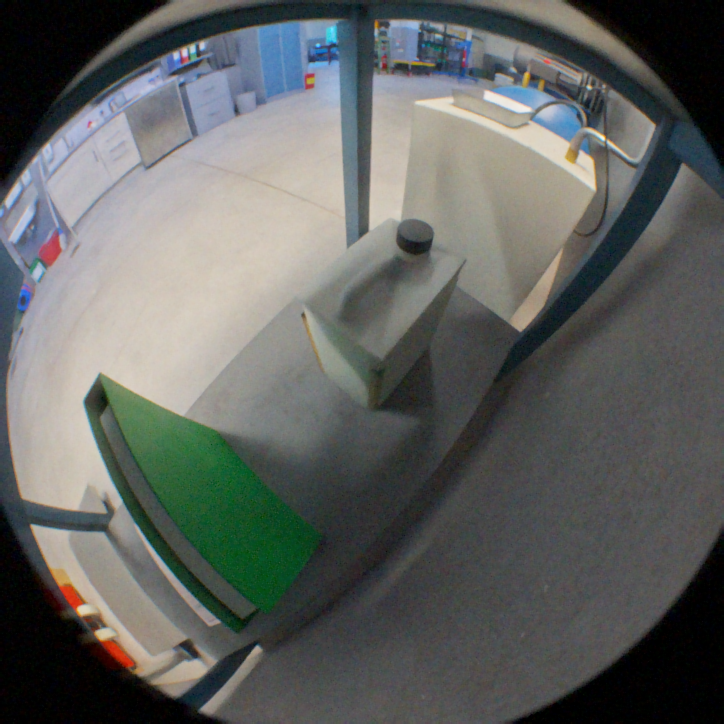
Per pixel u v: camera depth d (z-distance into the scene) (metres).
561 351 0.452
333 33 5.111
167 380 0.720
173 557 0.136
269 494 0.404
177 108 1.272
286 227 0.991
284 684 0.142
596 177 0.735
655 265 0.185
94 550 0.323
